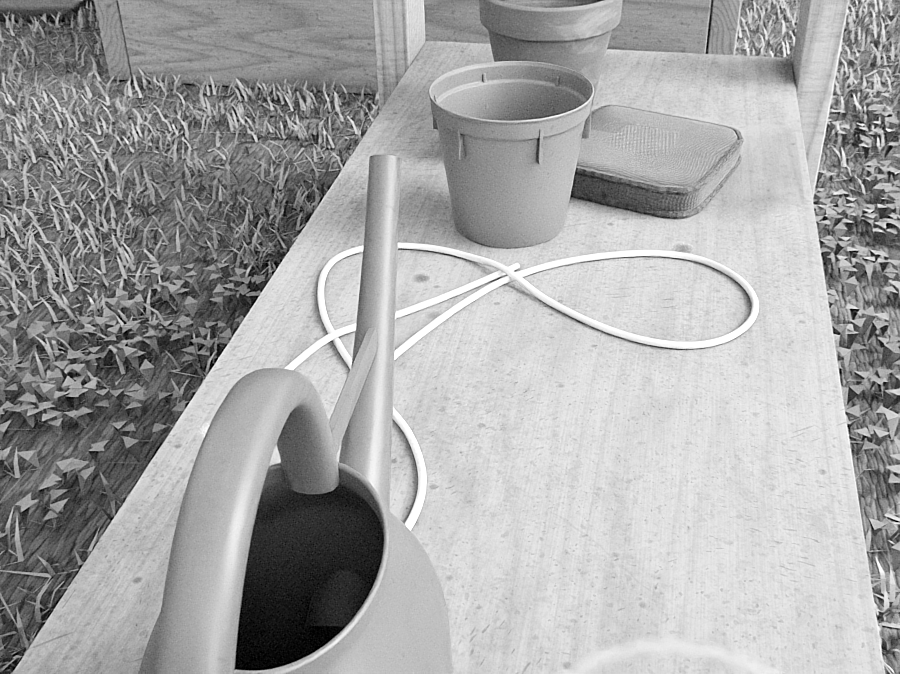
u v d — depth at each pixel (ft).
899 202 4.287
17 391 3.458
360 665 1.204
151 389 3.452
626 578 1.955
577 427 2.313
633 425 2.314
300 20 5.315
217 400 2.418
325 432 1.326
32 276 3.894
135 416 3.338
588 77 3.546
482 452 2.252
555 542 2.033
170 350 3.630
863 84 5.310
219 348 3.634
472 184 2.855
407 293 2.775
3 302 3.853
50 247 4.234
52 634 1.876
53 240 4.281
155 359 3.589
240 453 1.046
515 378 2.463
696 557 1.994
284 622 1.697
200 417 2.369
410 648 1.279
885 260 3.891
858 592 1.916
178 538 1.000
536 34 3.378
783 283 2.777
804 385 2.418
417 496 2.121
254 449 1.054
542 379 2.457
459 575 1.969
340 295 2.774
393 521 1.408
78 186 4.677
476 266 2.880
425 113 3.746
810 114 3.926
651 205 3.075
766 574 1.956
